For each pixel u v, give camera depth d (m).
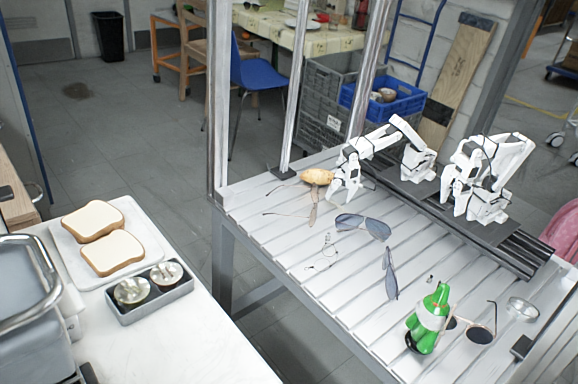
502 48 2.409
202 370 0.624
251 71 2.780
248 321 1.726
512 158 1.018
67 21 3.608
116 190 2.326
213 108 0.995
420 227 1.148
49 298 0.383
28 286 0.411
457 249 1.108
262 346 1.639
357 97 1.385
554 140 3.353
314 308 0.951
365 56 1.304
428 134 2.775
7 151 1.749
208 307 0.718
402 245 1.079
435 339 0.787
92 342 0.641
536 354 0.553
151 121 3.009
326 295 0.918
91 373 0.565
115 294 0.673
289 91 1.130
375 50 1.280
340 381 1.555
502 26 2.381
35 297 0.402
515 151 0.966
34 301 0.398
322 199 1.213
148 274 0.740
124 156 2.608
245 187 1.210
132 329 0.667
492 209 1.092
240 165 2.668
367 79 1.329
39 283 0.418
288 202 1.174
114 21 3.640
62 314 0.446
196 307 0.715
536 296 1.000
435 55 2.748
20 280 0.416
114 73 3.637
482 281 1.022
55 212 2.127
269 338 1.671
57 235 0.802
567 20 8.041
